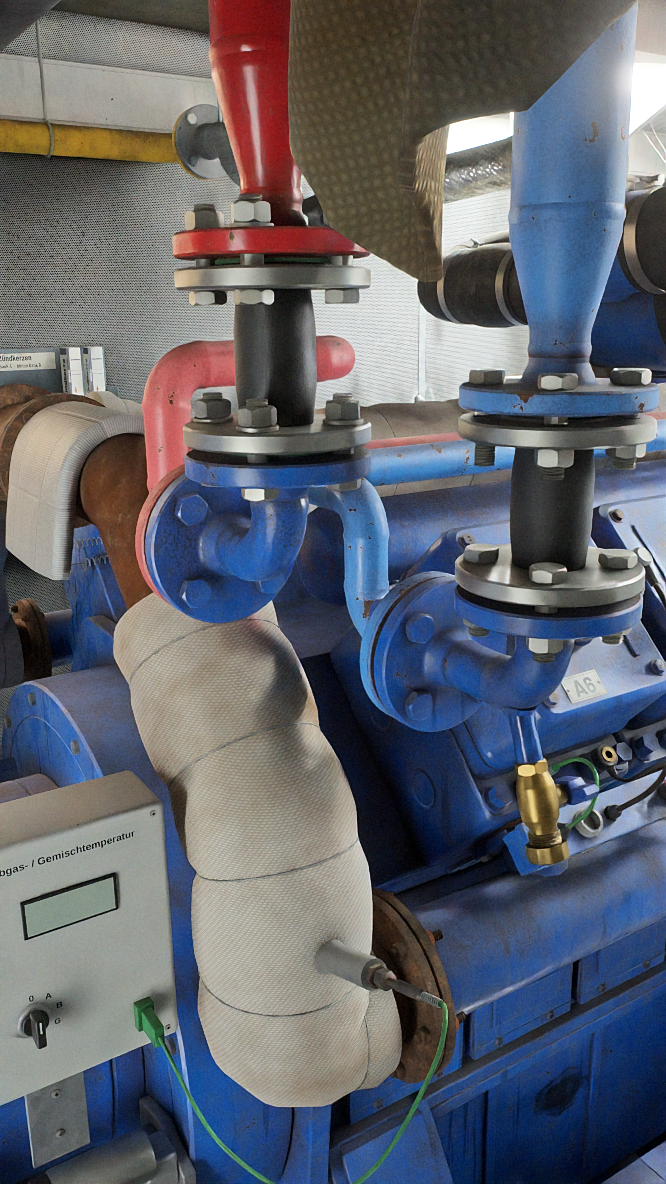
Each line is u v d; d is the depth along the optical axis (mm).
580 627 680
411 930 981
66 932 827
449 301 2262
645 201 1486
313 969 857
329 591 1218
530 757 783
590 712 994
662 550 1165
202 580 817
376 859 1149
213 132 2539
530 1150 1743
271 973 852
